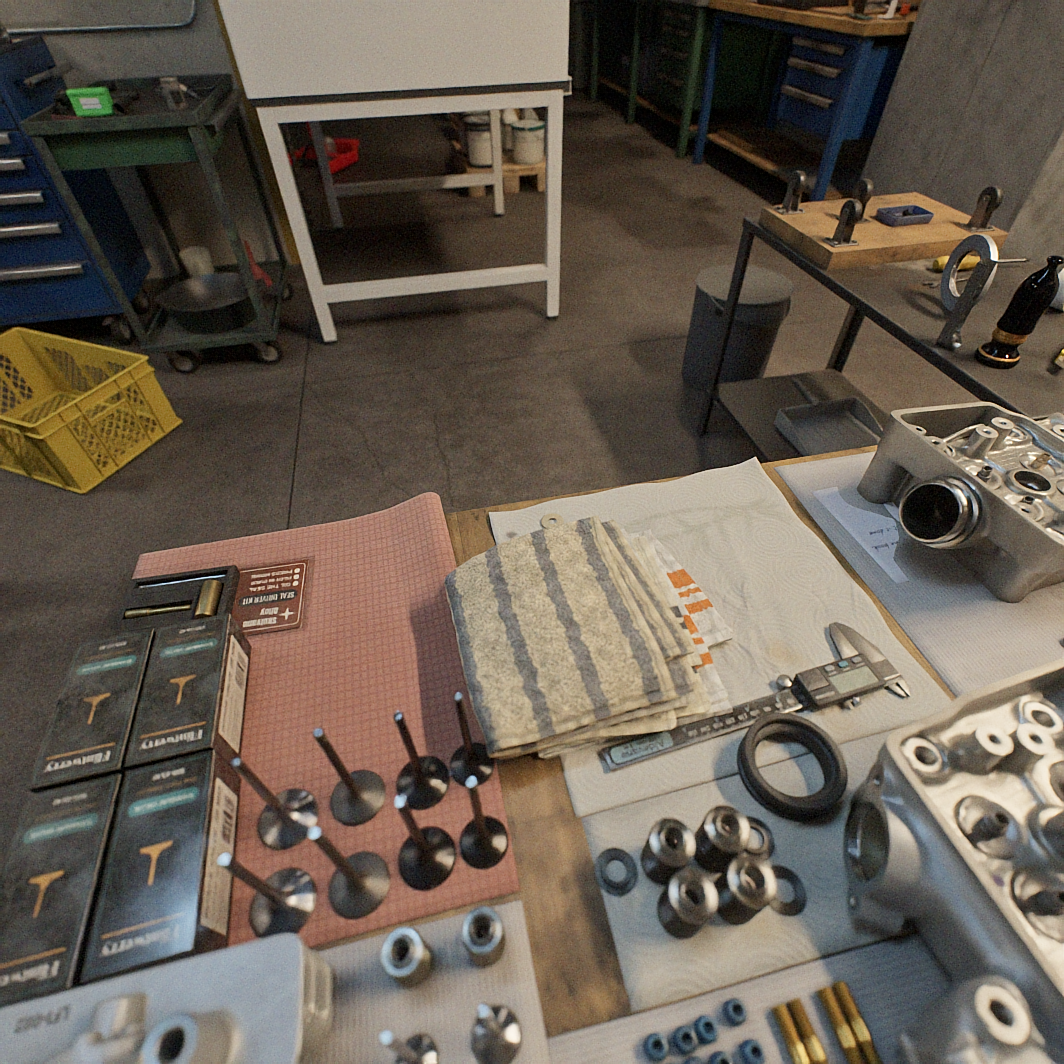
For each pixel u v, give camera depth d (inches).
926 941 12.53
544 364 88.32
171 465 72.62
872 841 13.66
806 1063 11.27
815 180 127.16
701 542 21.32
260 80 68.62
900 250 48.04
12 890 12.18
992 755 12.43
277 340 95.02
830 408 65.27
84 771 13.91
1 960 11.34
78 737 14.51
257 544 21.58
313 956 11.79
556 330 95.88
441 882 13.69
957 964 11.71
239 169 95.38
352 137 192.55
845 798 14.97
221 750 14.81
